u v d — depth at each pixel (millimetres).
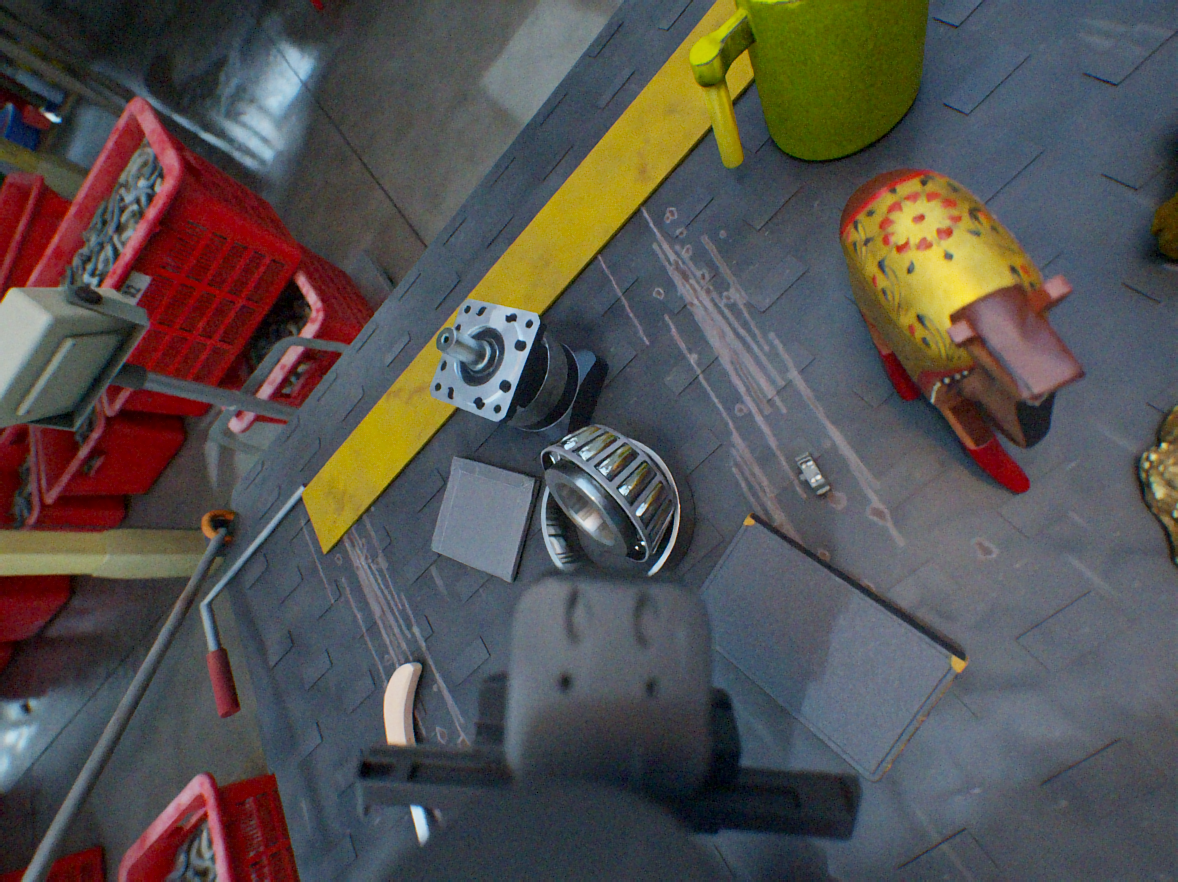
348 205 2137
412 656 559
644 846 84
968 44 410
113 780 2120
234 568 733
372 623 595
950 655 325
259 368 1219
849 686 347
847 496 388
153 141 1146
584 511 444
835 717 348
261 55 2800
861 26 330
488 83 1855
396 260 1913
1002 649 331
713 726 183
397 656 569
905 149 416
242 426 1364
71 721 2371
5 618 2491
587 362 484
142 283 1173
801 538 398
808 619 366
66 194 3187
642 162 531
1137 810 293
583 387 482
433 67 2034
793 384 423
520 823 89
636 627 125
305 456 731
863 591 355
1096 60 368
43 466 2284
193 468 2322
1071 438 334
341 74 2365
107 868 2017
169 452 2381
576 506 443
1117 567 314
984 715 329
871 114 396
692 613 123
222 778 1811
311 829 580
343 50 2396
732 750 176
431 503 589
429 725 531
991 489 348
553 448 395
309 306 1515
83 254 1265
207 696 1944
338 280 1664
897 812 340
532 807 91
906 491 370
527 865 83
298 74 2562
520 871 82
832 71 357
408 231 1913
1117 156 352
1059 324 348
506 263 596
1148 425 319
